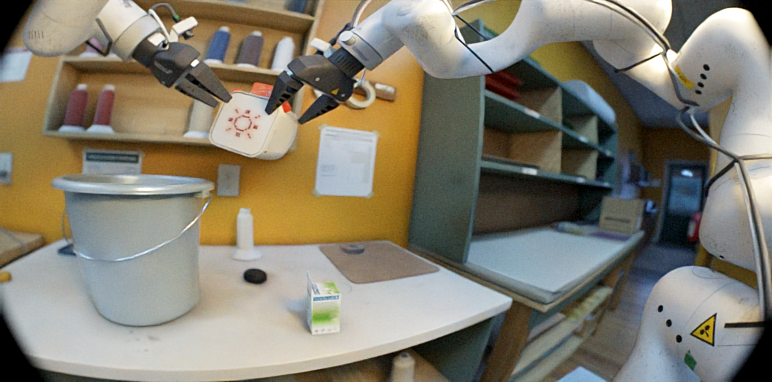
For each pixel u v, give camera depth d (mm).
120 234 234
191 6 518
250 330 336
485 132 1263
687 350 90
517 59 272
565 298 596
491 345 753
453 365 606
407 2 255
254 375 254
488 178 1302
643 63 210
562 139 1310
